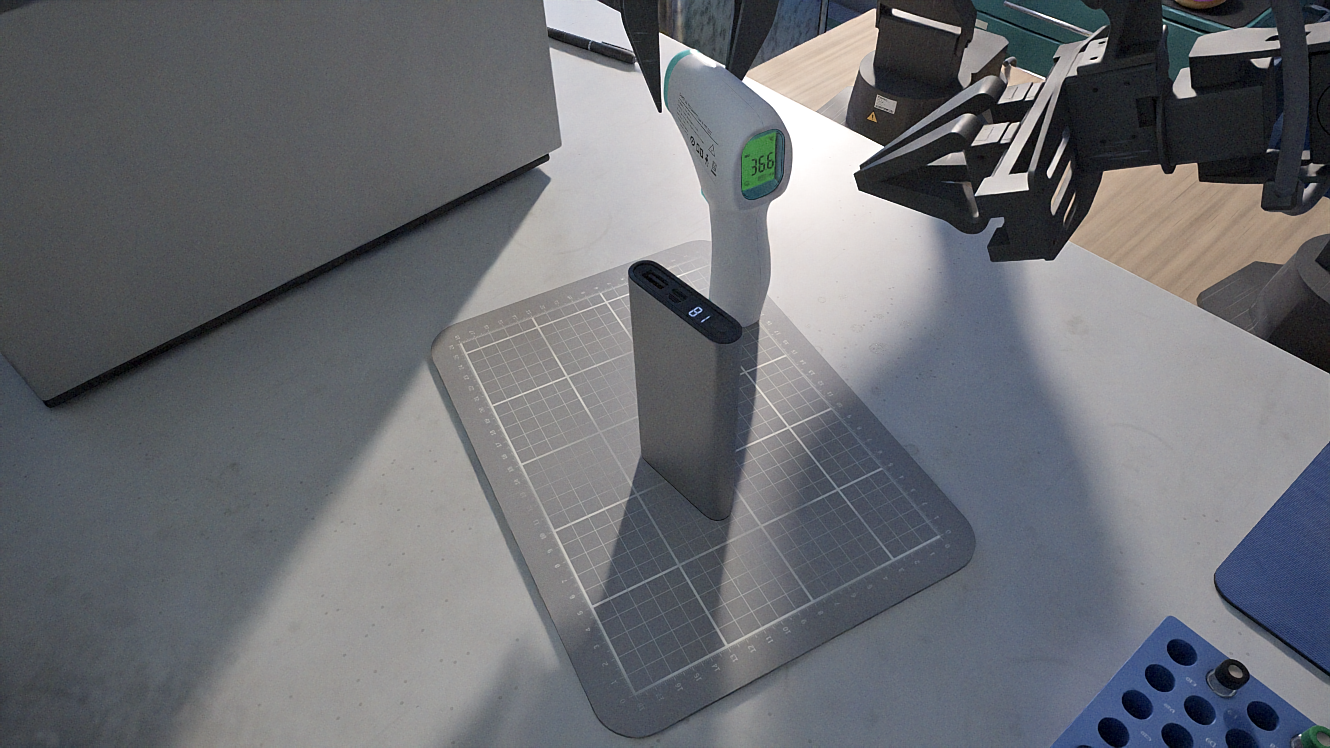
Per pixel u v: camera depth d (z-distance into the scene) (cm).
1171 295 57.9
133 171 47.9
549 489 47.9
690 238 63.0
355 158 56.9
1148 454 49.1
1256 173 35.6
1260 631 41.9
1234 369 53.3
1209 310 79.8
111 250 49.4
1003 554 45.0
